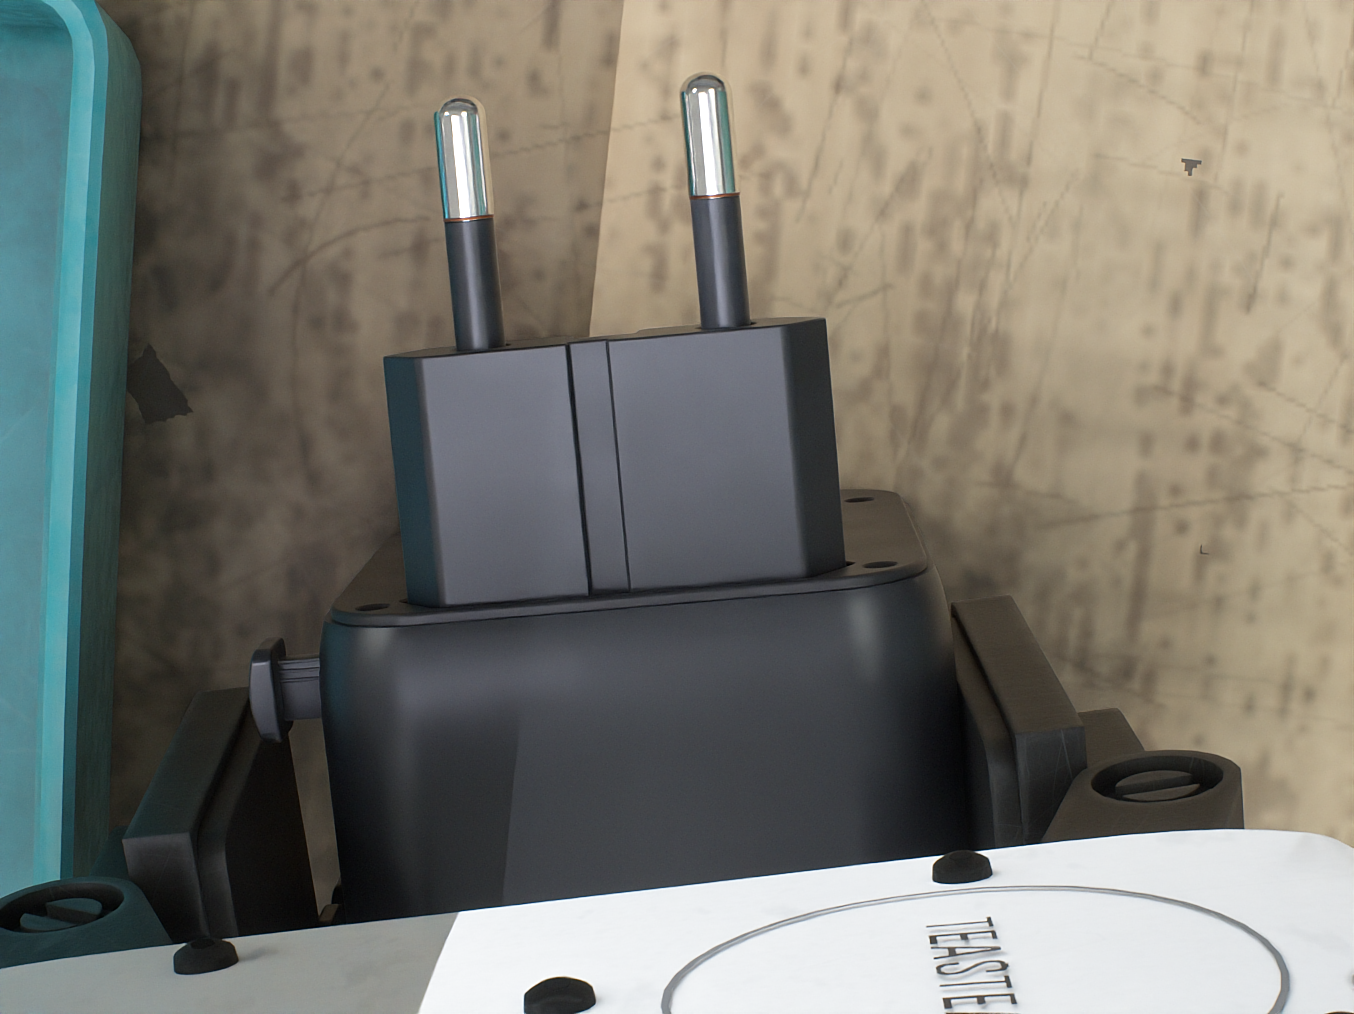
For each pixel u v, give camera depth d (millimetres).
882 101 242
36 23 233
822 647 198
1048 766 190
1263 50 241
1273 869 146
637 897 156
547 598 202
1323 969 130
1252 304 244
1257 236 243
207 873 192
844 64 242
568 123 243
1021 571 248
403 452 203
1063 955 134
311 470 248
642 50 242
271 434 248
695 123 199
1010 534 247
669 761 200
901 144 243
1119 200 243
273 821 215
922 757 201
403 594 209
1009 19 241
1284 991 127
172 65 244
